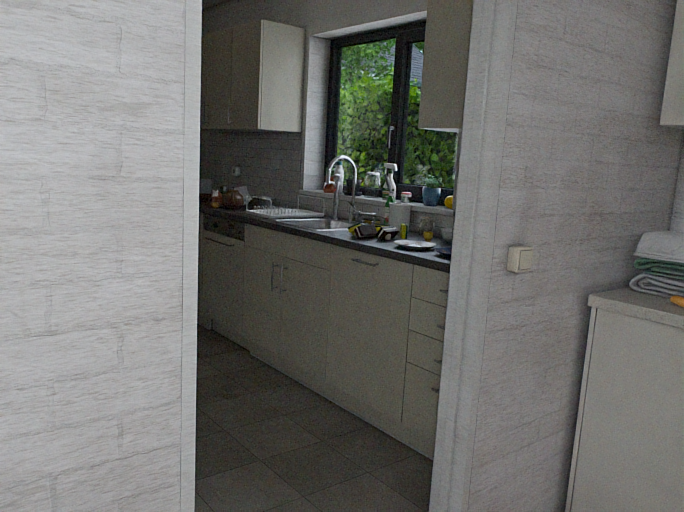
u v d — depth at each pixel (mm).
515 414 1844
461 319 1688
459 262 1697
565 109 1739
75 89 920
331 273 3044
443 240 3076
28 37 871
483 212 1619
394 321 2693
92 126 945
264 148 4600
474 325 1668
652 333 1815
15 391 940
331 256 3037
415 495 2361
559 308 1900
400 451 2711
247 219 3631
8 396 935
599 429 1969
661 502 1825
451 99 2663
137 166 999
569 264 1894
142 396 1073
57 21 890
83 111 933
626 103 1946
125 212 999
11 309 917
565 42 1684
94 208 967
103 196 973
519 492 1936
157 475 1118
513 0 1517
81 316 984
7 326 917
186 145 1046
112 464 1060
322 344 3145
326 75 4197
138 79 976
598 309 1946
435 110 2741
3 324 913
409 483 2446
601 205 1955
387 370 2751
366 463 2587
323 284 3105
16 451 956
